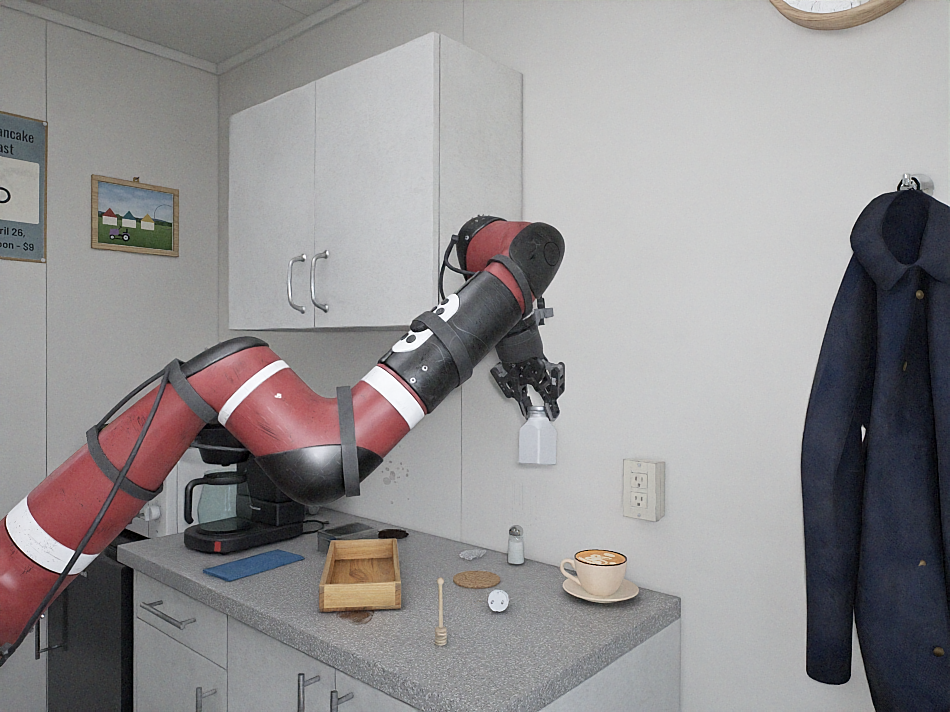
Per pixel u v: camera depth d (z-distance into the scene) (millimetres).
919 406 1044
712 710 1345
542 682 1030
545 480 1603
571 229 1554
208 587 1432
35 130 2115
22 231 2091
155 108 2393
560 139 1573
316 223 1678
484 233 1005
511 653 1125
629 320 1460
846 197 1188
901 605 1032
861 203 1173
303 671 1281
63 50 2176
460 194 1480
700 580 1360
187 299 2484
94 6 2122
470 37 1751
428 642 1166
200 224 2519
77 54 2206
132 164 2337
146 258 2374
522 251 908
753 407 1292
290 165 1749
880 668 1053
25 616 776
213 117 2553
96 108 2250
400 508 1926
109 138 2281
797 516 1242
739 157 1308
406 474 1910
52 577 785
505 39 1677
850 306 1062
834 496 1060
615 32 1480
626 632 1218
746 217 1300
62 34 2173
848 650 1116
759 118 1283
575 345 1548
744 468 1304
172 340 2445
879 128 1155
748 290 1298
